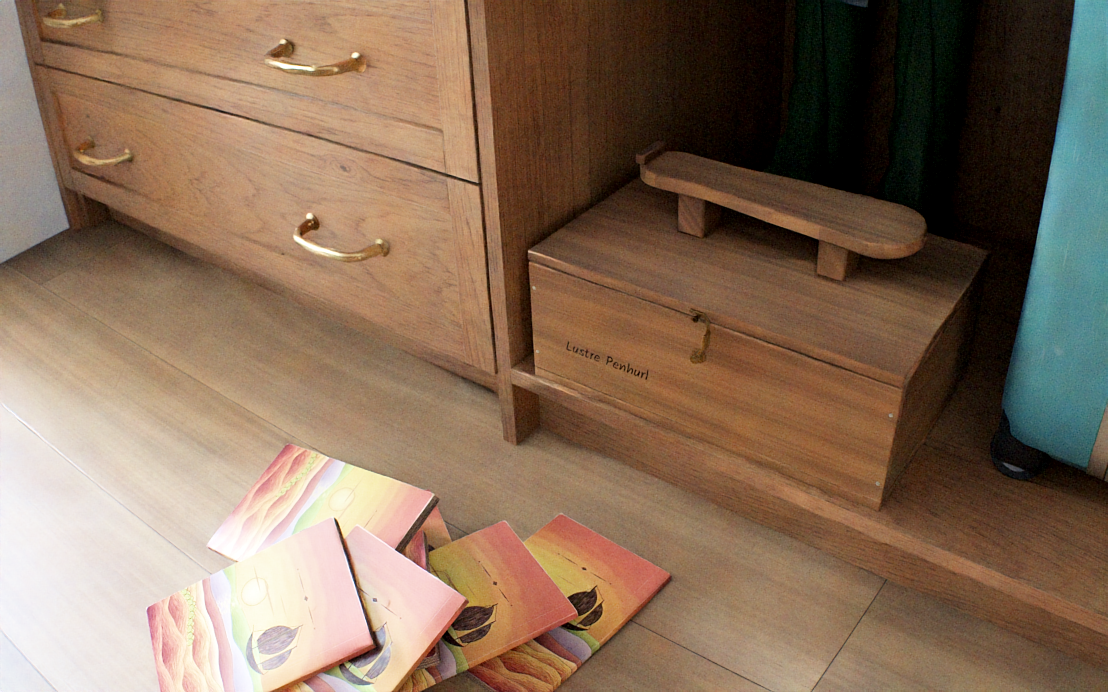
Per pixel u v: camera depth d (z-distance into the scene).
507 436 1.095
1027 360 0.781
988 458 0.887
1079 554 0.780
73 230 1.585
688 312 0.867
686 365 0.897
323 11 0.971
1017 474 0.853
